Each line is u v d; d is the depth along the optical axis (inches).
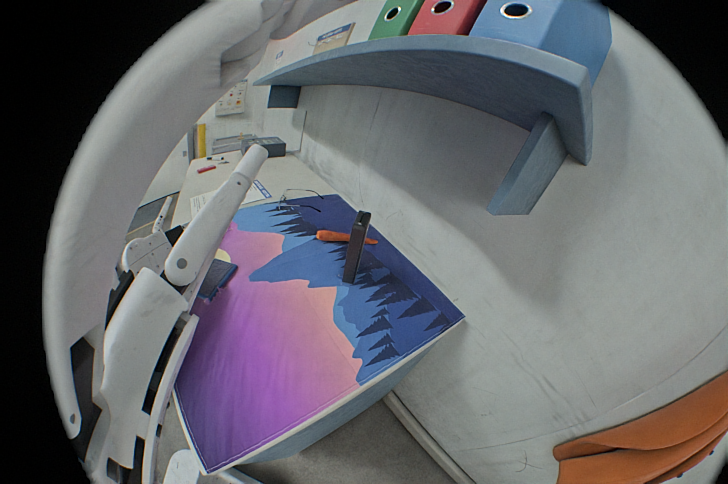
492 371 23.34
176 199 64.00
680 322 6.83
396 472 36.75
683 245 5.60
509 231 16.66
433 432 39.33
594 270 12.27
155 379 2.27
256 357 11.79
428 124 17.36
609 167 8.43
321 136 31.35
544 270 15.54
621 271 10.53
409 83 12.16
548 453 19.80
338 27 15.53
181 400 7.70
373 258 21.94
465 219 19.37
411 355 16.09
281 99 30.04
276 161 33.32
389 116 19.99
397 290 20.03
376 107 20.56
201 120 50.29
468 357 25.49
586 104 3.18
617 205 9.18
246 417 9.26
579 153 8.15
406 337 16.94
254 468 27.38
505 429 24.50
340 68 10.33
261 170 29.04
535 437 21.00
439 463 39.18
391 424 43.87
